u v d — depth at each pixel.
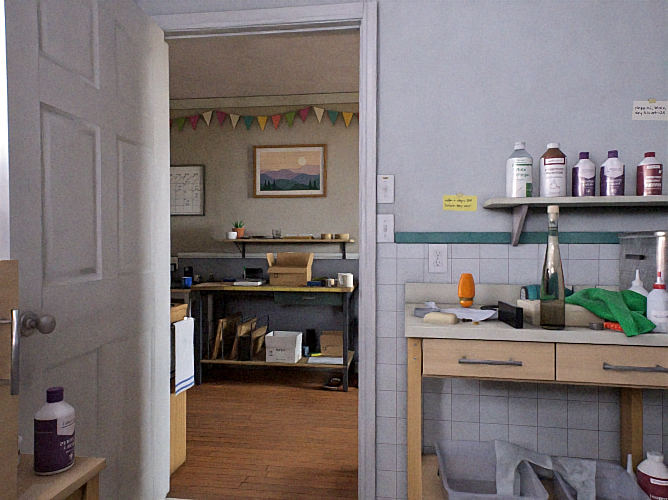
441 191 1.904
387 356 1.944
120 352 1.711
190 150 4.398
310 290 3.641
